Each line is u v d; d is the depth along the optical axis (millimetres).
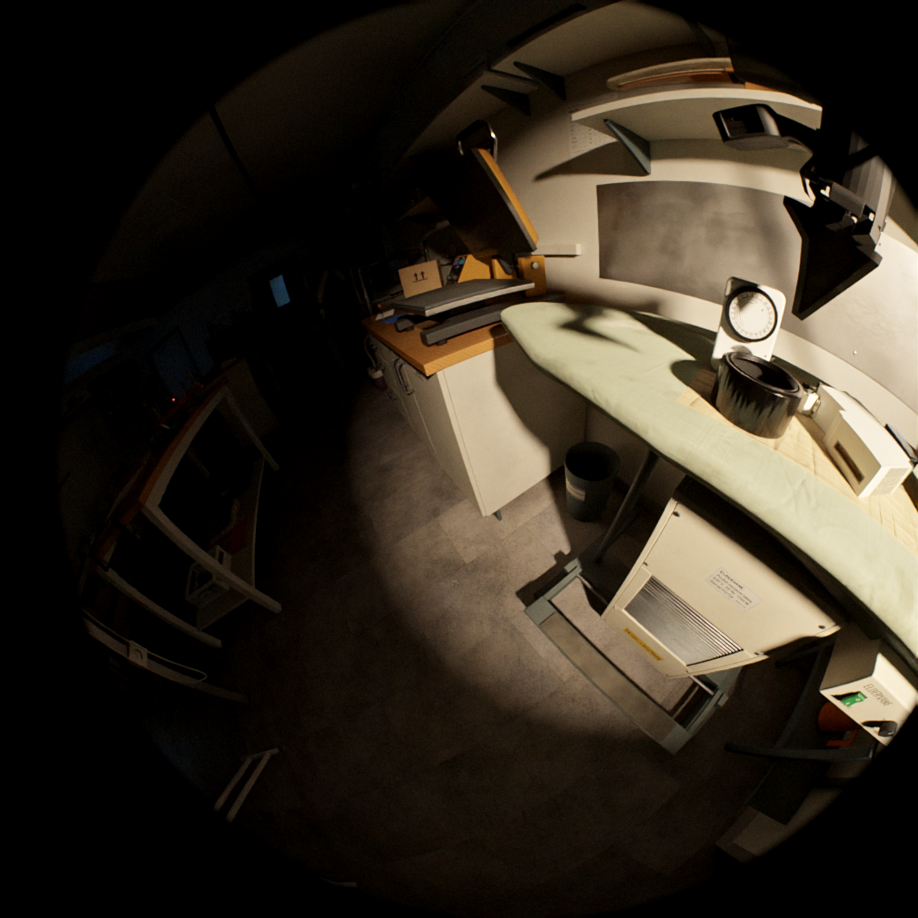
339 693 643
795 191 184
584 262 786
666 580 403
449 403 742
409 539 1182
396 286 2302
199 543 1140
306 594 957
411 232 1606
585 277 823
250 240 1950
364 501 1379
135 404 1085
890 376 193
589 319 451
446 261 1417
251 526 1053
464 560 1087
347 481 1513
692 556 329
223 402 1698
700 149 277
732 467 174
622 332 390
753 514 163
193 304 1946
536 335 401
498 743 553
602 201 582
